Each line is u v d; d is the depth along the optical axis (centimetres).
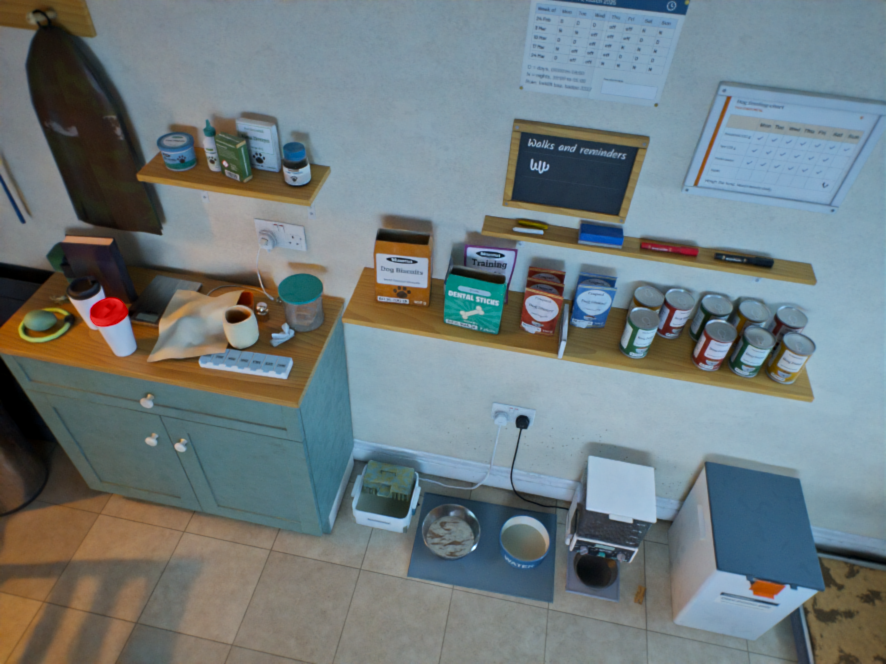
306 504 204.0
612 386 197.0
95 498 236.4
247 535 228.8
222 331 178.5
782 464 207.4
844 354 170.7
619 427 210.2
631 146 139.3
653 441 211.9
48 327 175.6
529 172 149.0
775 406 189.5
